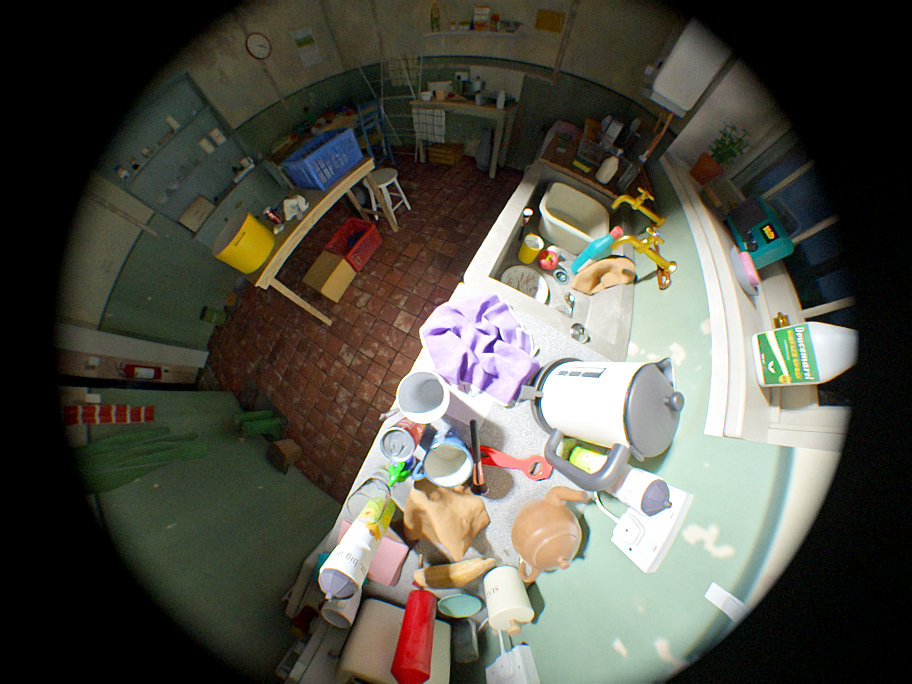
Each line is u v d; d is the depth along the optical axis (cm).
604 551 17.6
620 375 17.2
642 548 11.6
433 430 33.9
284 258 71.3
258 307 141.4
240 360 127.4
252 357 128.1
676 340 26.6
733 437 9.6
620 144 75.9
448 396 25.0
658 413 13.0
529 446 32.8
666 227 34.7
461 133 162.3
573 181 61.5
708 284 20.2
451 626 18.2
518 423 34.0
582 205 66.2
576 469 18.0
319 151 56.9
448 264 145.4
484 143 146.8
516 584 19.9
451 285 140.8
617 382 17.0
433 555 26.5
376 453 32.6
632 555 12.0
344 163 74.1
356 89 117.7
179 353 91.9
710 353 17.7
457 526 24.9
